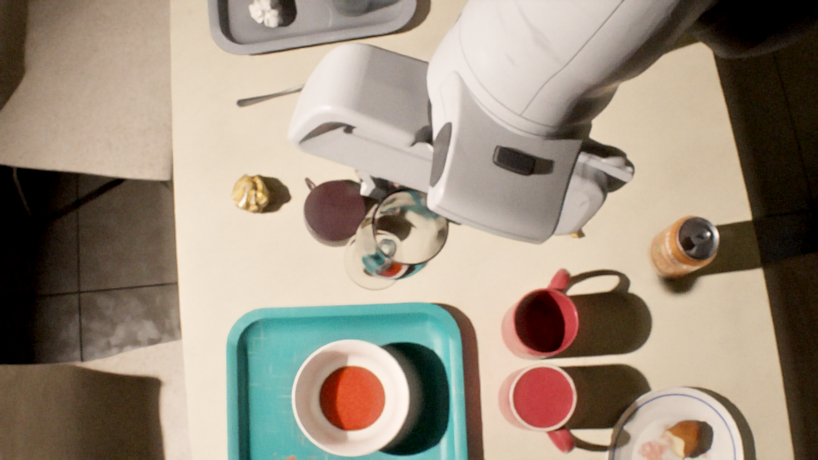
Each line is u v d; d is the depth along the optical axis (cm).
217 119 109.6
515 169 37.7
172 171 139.3
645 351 101.2
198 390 100.1
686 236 93.6
